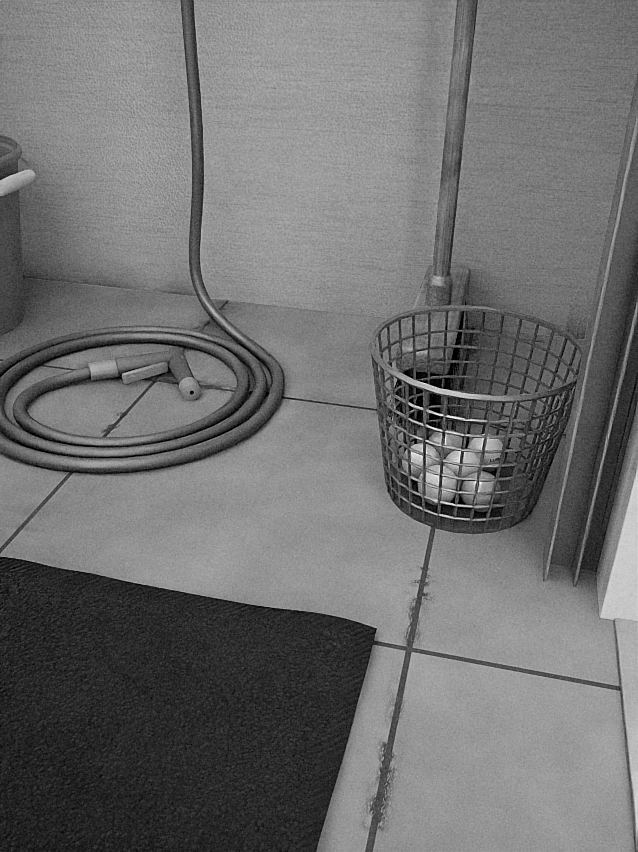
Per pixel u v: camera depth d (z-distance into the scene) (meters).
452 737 0.619
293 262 1.304
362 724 0.627
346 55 1.139
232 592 0.752
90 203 1.337
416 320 1.038
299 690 0.642
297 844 0.528
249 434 0.981
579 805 0.572
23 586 0.737
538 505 0.879
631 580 0.706
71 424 1.006
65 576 0.749
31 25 1.220
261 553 0.801
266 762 0.585
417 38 1.108
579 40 1.065
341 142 1.197
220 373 1.132
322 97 1.173
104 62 1.221
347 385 1.109
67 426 1.001
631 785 0.582
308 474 0.921
